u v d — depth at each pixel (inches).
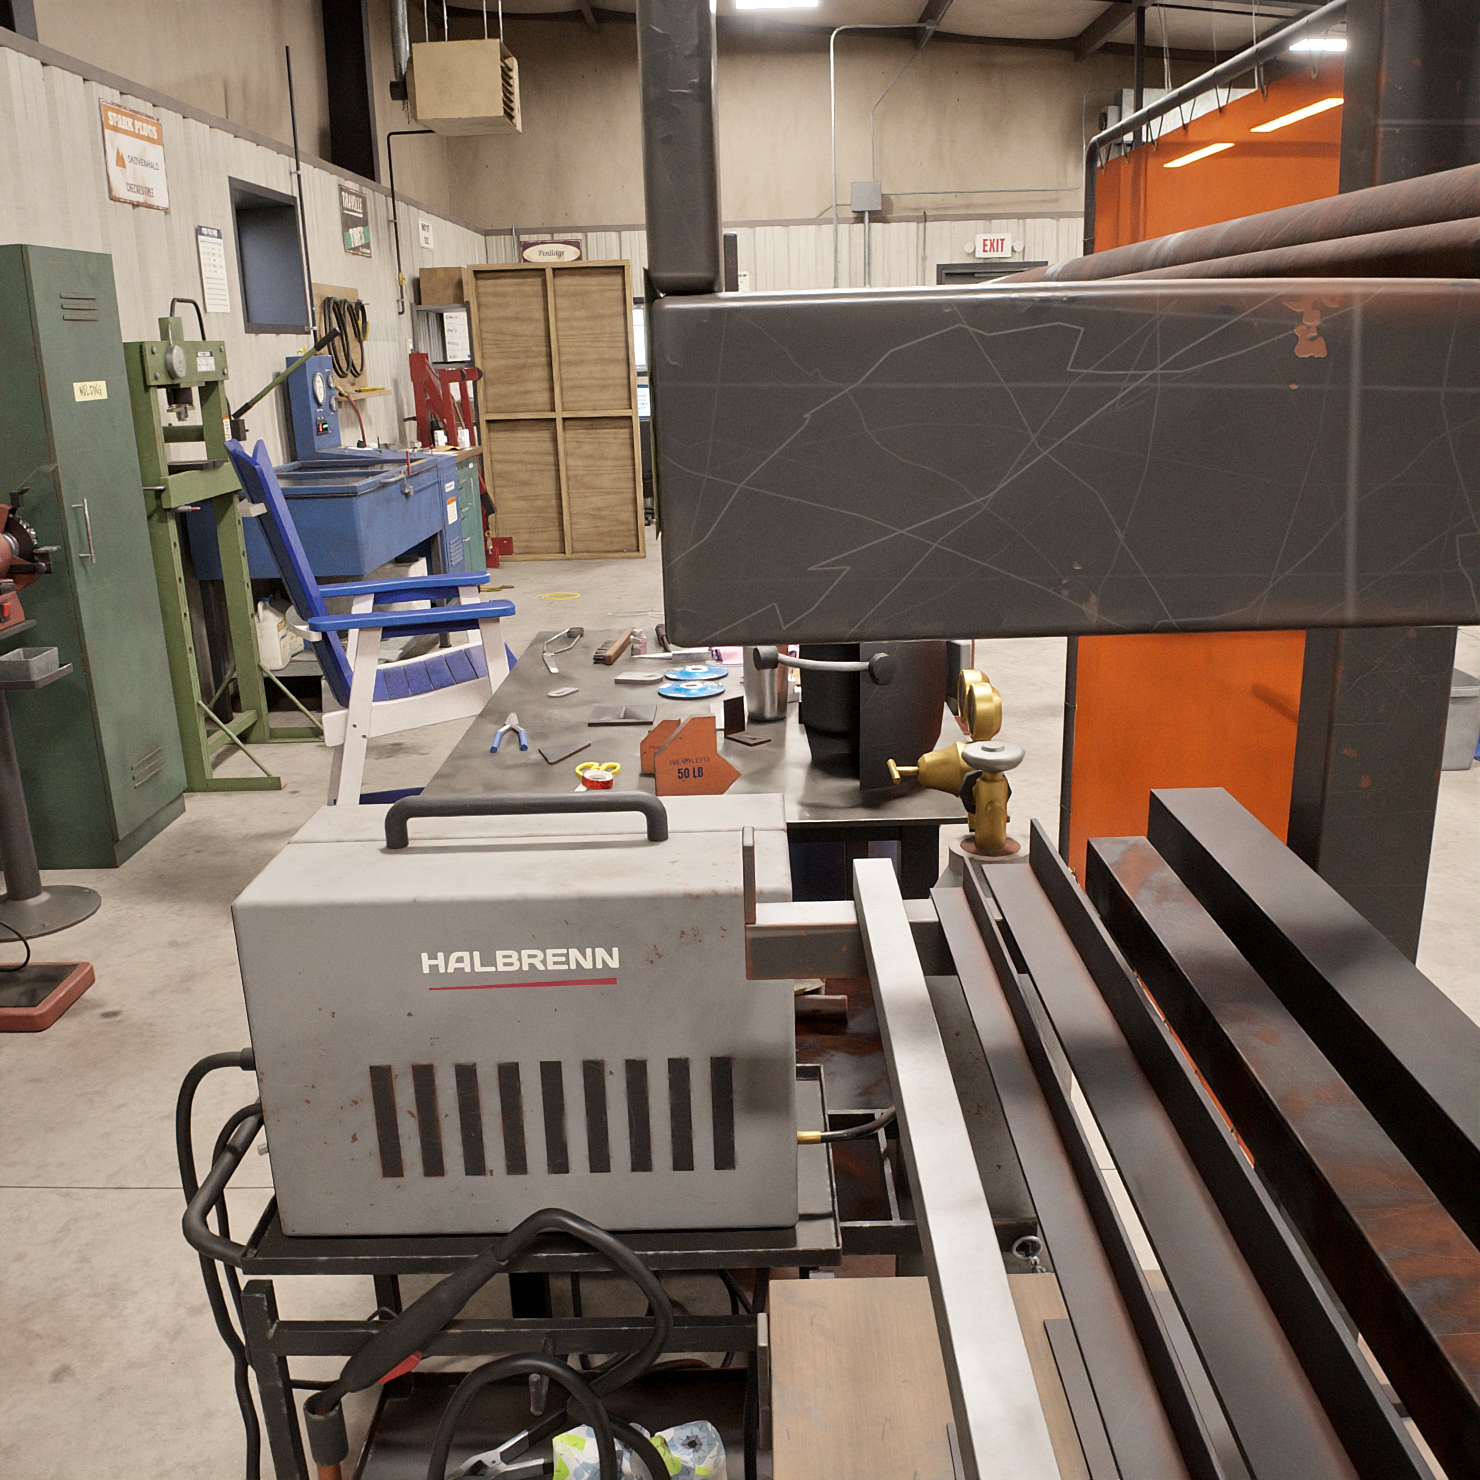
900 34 455.75
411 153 422.40
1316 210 12.29
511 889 47.83
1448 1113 21.08
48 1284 85.72
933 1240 20.20
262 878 49.64
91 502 152.13
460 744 78.87
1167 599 6.15
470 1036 49.01
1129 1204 91.00
